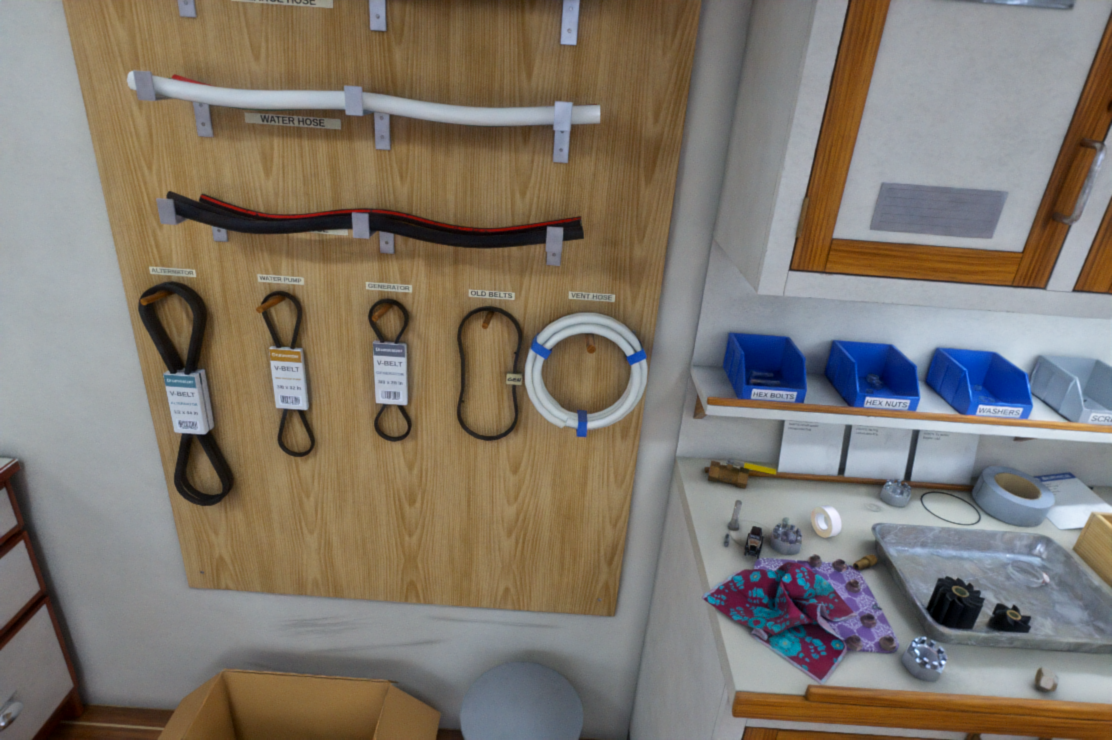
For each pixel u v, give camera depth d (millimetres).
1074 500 1296
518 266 1209
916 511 1260
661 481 1418
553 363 1290
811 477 1327
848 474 1342
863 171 835
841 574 1080
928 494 1314
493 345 1277
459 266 1212
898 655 942
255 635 1639
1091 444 1344
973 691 895
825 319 1244
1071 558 1100
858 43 771
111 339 1307
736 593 1026
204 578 1545
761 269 891
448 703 1726
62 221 1209
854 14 758
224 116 1111
